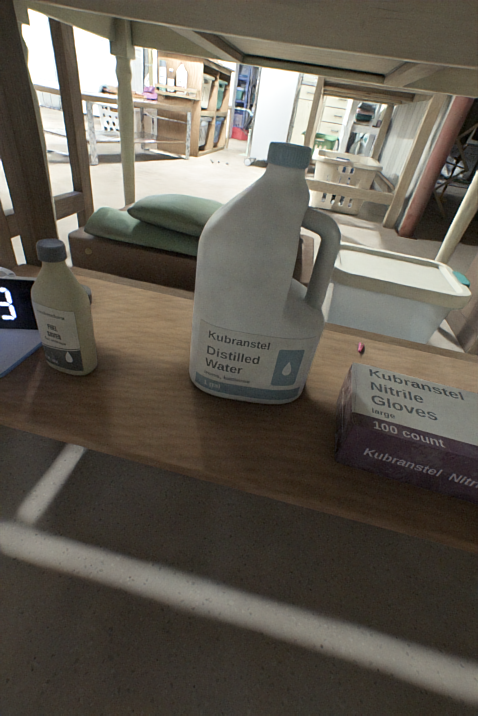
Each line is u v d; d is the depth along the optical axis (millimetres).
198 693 387
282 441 414
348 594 485
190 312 628
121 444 380
